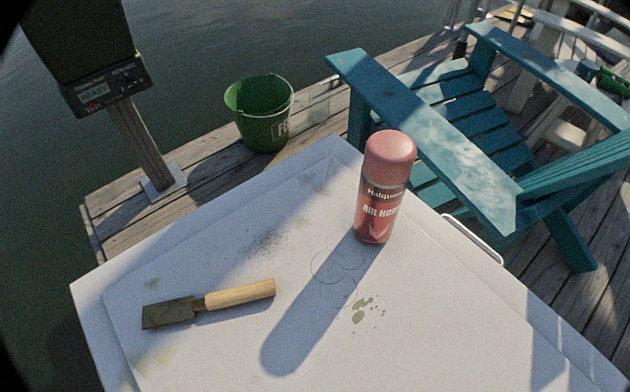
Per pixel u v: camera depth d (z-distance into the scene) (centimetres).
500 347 41.5
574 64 120.1
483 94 119.4
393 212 43.9
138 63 88.0
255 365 40.3
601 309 101.7
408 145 37.0
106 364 40.6
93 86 83.0
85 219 126.4
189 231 54.5
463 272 48.6
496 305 45.3
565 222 106.9
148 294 45.9
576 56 151.0
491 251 55.6
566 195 60.3
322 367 40.3
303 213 55.3
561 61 120.8
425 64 199.8
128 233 120.7
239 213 55.2
